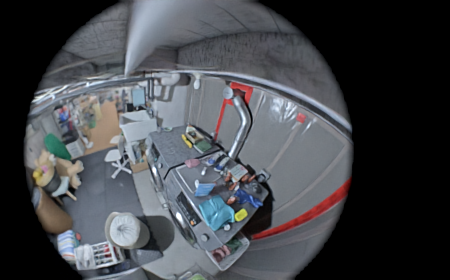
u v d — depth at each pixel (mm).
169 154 995
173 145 1114
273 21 99
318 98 143
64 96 495
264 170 827
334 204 226
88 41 209
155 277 652
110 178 1656
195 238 662
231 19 173
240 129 874
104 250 631
